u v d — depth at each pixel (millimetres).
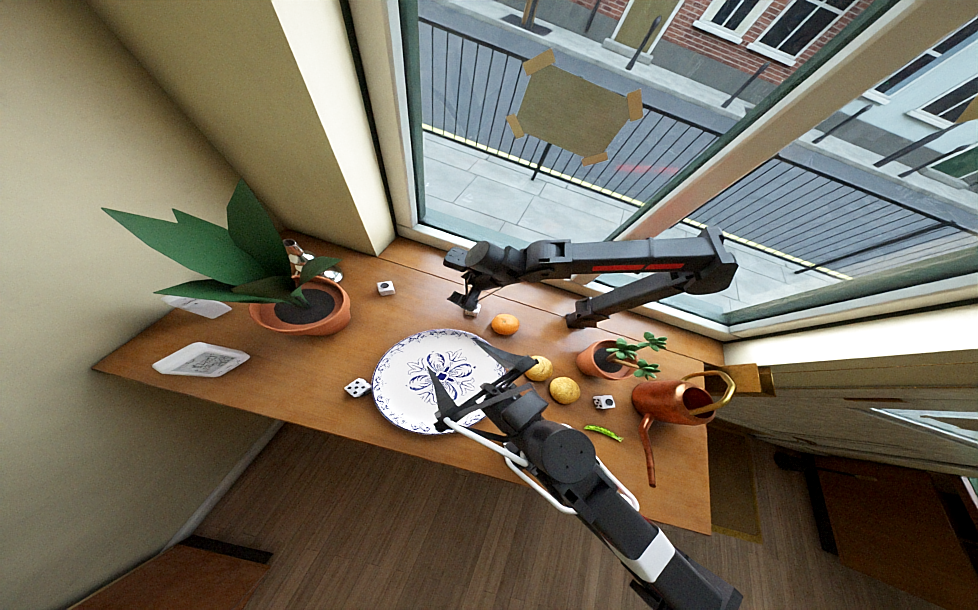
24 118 294
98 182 365
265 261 385
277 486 1119
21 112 290
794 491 1617
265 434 1139
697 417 534
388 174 542
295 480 1141
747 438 1729
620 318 785
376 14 307
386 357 560
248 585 858
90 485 573
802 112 287
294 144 406
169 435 695
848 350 555
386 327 614
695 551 1339
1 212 310
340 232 636
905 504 1320
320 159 422
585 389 645
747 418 1387
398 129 440
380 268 690
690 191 403
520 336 680
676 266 377
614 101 348
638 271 393
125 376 465
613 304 544
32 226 335
